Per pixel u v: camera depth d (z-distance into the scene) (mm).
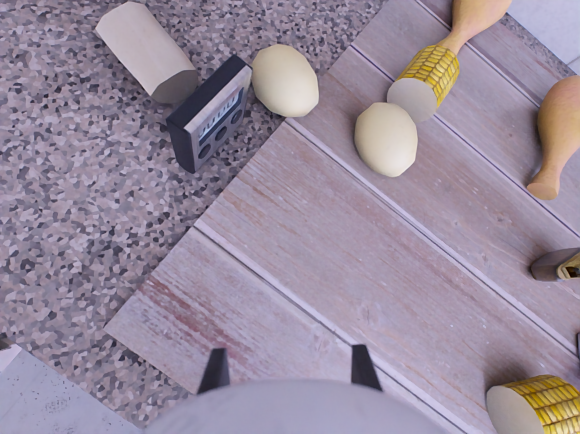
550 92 343
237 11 298
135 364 212
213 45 283
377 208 284
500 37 383
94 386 204
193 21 283
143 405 208
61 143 232
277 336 237
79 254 219
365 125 262
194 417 53
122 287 221
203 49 280
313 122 287
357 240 272
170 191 244
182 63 234
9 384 302
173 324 220
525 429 235
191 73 241
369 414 52
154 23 239
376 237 277
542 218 333
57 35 249
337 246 266
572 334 308
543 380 256
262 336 234
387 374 252
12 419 297
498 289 298
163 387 213
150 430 57
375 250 274
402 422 52
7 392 300
